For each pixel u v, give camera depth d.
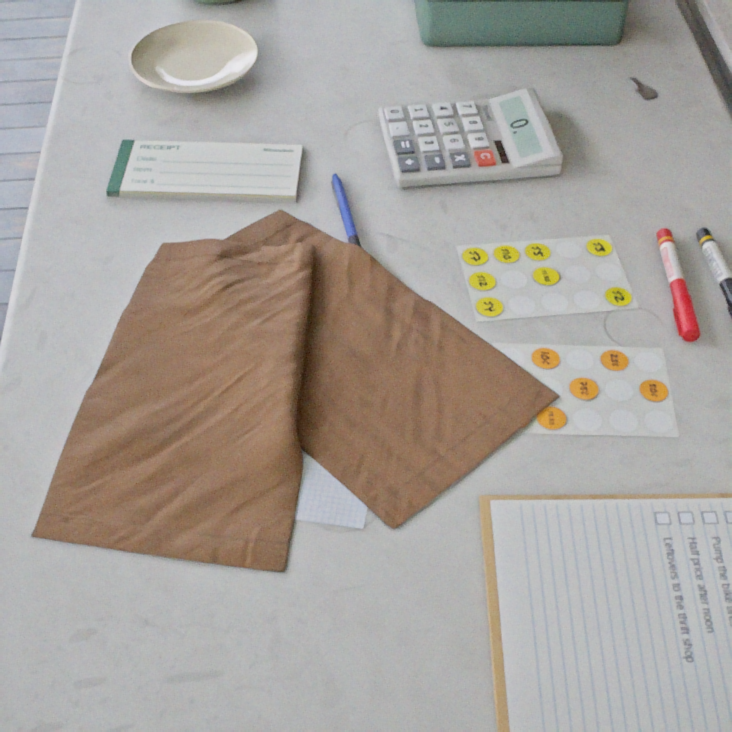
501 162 1.217
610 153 1.258
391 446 0.984
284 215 1.179
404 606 0.885
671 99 1.328
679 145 1.270
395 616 0.879
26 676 0.840
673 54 1.392
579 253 1.149
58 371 1.041
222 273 1.105
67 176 1.225
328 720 0.822
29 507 0.942
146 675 0.843
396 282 1.114
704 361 1.055
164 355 1.050
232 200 1.198
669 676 0.841
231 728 0.817
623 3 1.357
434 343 1.064
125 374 1.034
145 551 0.912
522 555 0.912
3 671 0.843
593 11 1.362
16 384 1.030
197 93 1.325
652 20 1.444
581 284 1.120
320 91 1.328
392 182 1.219
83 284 1.115
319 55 1.378
